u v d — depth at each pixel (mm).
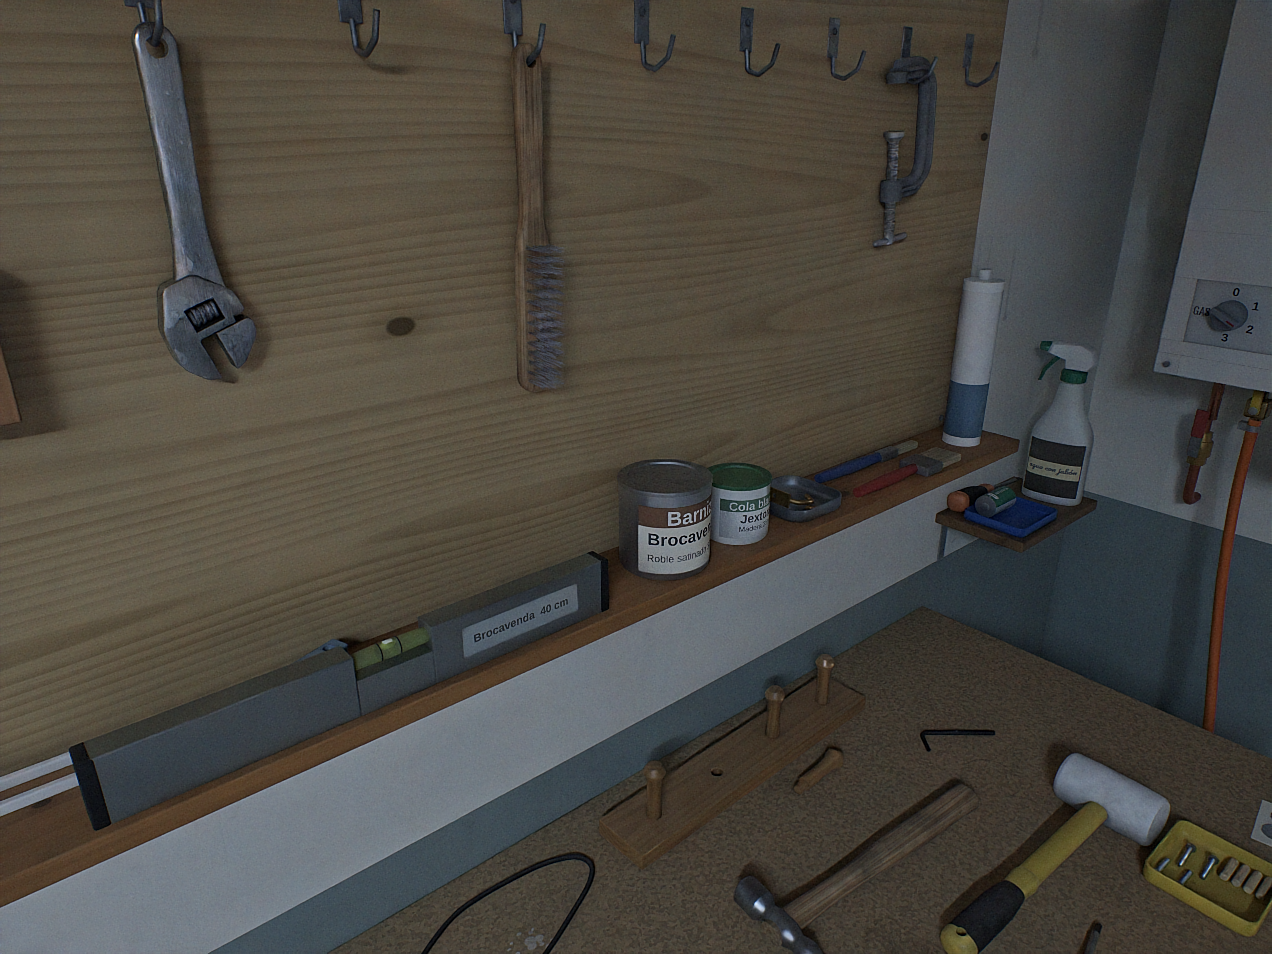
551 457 793
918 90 977
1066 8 1172
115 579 581
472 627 668
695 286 849
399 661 637
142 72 495
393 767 799
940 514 1333
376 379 661
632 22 718
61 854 508
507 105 667
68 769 575
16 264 499
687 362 872
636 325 814
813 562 1156
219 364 585
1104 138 1347
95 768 512
